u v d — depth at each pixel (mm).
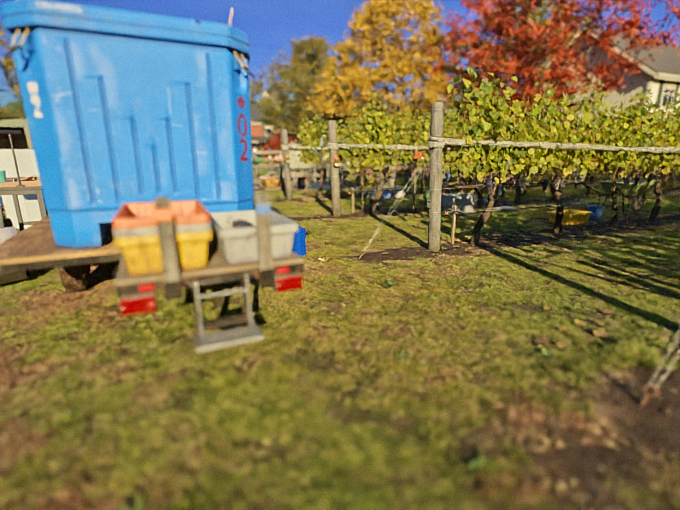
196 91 2248
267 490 1316
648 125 5640
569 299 2965
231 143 2401
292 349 2271
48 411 1712
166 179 2295
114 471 1382
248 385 1880
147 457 1460
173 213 2232
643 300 3003
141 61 2100
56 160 2066
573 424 1620
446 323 2596
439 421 1661
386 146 6842
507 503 1267
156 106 2181
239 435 1574
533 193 10414
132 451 1491
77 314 2746
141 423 1643
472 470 1375
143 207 2164
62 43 1941
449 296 3097
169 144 2266
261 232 1848
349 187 12703
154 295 1743
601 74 18502
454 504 1266
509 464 1417
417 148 7060
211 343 1751
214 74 2266
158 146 2234
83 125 2060
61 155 2052
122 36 2056
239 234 1858
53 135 2026
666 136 5728
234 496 1295
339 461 1428
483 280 3477
